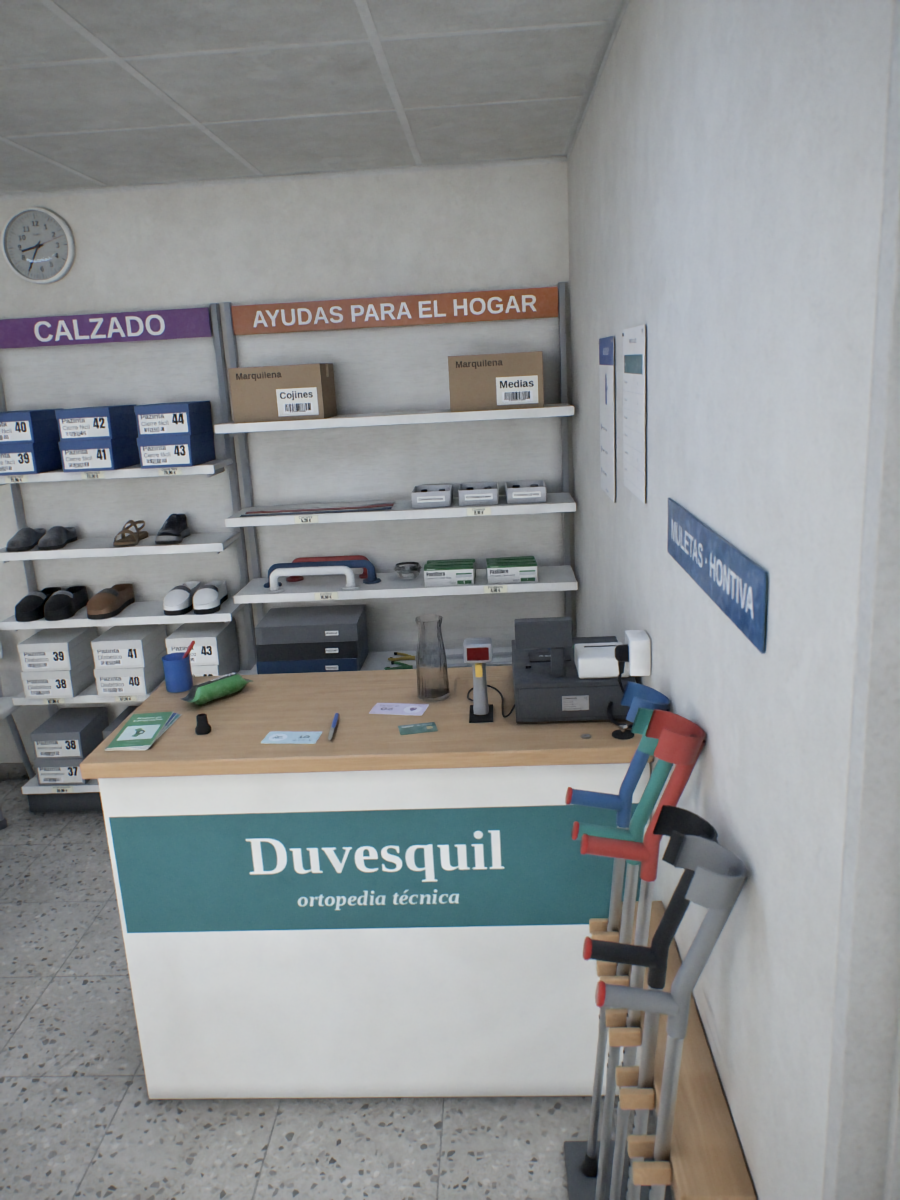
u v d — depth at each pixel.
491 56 2.250
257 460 3.727
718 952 1.416
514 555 3.776
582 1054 2.175
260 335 3.604
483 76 2.405
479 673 2.085
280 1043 2.207
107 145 2.897
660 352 1.698
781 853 1.067
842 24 0.792
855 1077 0.894
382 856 2.068
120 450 3.502
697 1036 1.522
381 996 2.161
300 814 2.052
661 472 1.737
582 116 2.823
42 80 2.246
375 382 3.628
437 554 3.790
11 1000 2.660
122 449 3.520
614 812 2.015
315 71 2.290
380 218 3.495
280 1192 1.990
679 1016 1.242
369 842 2.061
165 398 3.682
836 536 0.854
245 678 2.504
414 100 2.588
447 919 2.101
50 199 3.533
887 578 0.771
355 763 1.970
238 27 1.972
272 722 2.179
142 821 2.075
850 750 0.840
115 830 2.083
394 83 2.418
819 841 0.934
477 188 3.452
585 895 2.069
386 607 3.857
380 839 2.058
